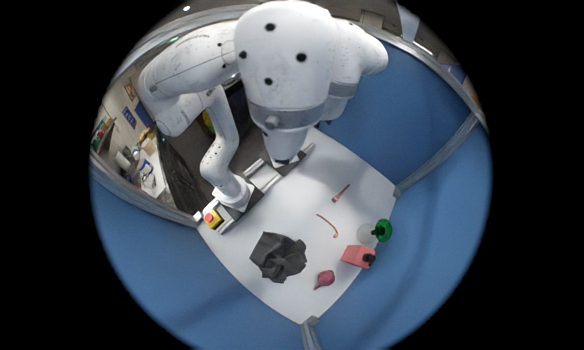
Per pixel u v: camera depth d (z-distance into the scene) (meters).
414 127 0.370
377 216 0.557
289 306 0.355
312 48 0.050
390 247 0.376
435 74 0.152
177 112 0.151
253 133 1.995
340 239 0.510
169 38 0.065
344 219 0.555
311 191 0.620
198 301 0.151
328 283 0.362
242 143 1.890
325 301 0.364
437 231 0.189
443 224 0.177
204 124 1.628
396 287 0.190
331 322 0.244
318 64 0.061
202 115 1.450
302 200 0.597
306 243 0.503
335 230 0.518
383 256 0.373
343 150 0.751
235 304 0.243
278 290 0.395
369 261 0.314
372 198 0.605
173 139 1.977
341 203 0.593
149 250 0.145
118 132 0.567
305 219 0.555
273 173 0.661
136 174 0.586
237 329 0.137
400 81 0.295
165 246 0.216
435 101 0.223
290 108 0.090
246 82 0.079
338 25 0.066
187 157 1.753
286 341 0.158
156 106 0.116
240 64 0.066
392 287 0.204
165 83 0.070
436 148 0.323
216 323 0.119
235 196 0.476
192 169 1.647
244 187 0.500
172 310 0.067
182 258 0.248
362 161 0.718
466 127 0.130
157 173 0.604
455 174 0.197
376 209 0.575
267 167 0.677
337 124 0.691
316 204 0.589
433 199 0.283
